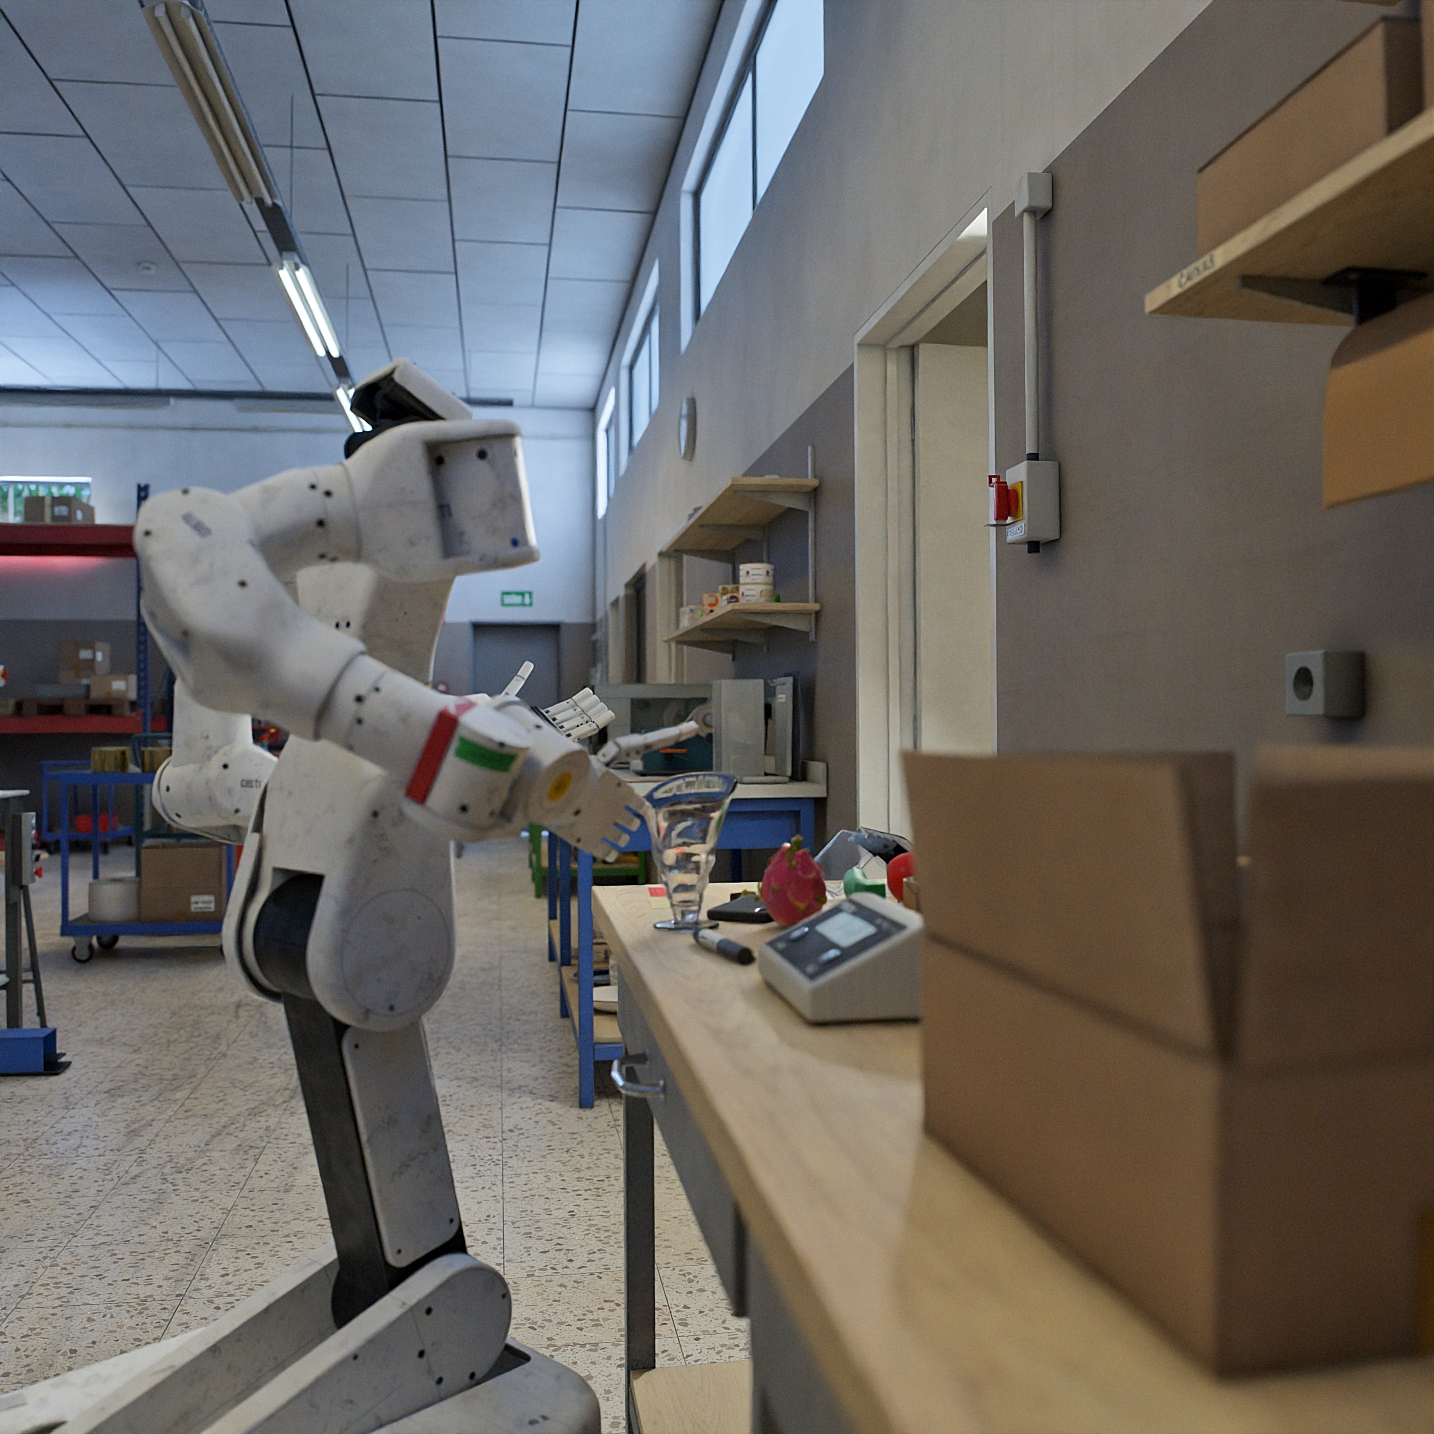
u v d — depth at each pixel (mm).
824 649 3814
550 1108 3687
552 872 5954
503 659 12689
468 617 12480
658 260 7689
